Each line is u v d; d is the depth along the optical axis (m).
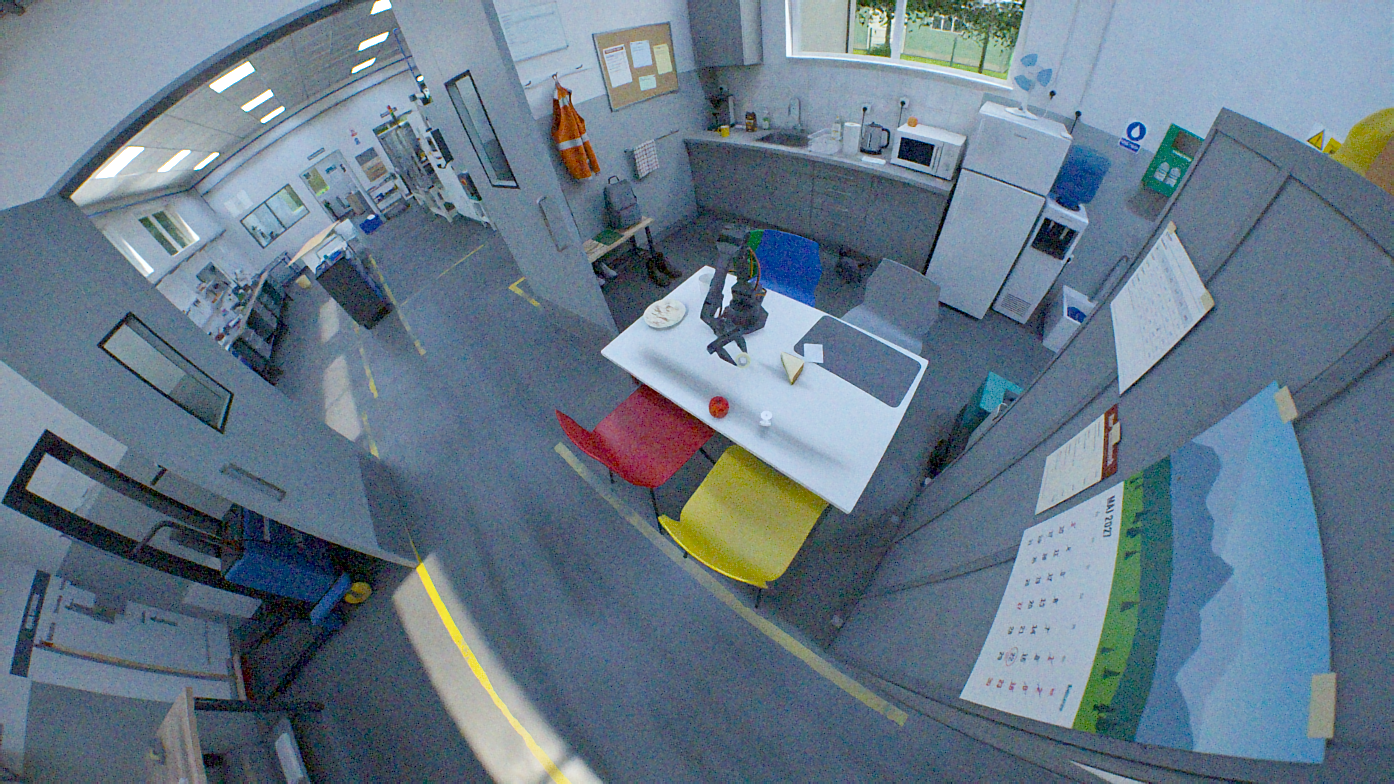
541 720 1.231
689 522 1.303
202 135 2.059
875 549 1.563
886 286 1.704
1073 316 2.034
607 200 2.566
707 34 2.215
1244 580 0.100
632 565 1.665
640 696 1.293
